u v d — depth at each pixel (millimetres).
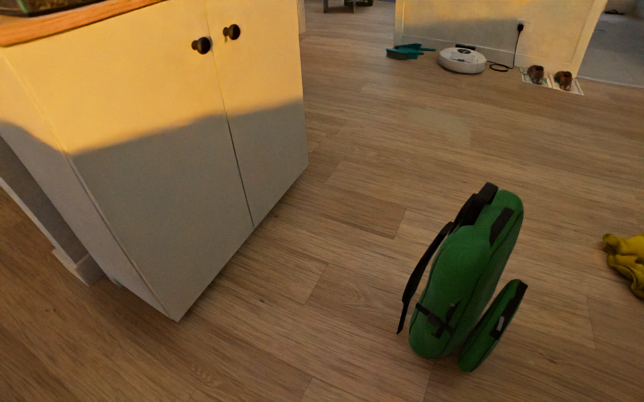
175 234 674
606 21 3583
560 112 1637
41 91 371
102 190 490
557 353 680
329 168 1303
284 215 1108
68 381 663
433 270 552
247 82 781
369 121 1583
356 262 947
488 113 1628
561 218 1028
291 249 992
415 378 671
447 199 1139
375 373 688
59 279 887
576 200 1092
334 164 1323
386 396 644
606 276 832
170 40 544
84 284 876
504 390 629
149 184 582
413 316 678
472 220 523
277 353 734
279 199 1171
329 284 890
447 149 1380
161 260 649
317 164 1326
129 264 608
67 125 413
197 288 781
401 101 1744
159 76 544
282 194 1090
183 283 728
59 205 656
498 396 621
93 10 400
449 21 2251
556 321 743
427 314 593
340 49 2469
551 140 1417
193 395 647
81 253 839
